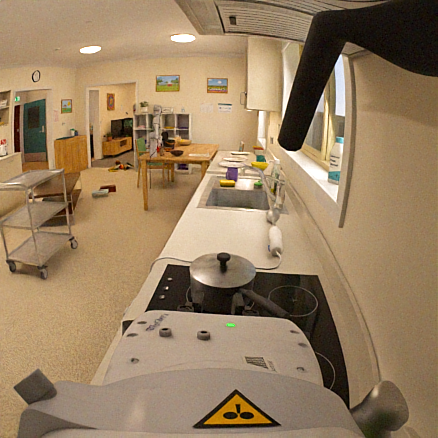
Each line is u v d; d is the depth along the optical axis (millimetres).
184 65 5647
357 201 743
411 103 344
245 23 561
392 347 388
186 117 6053
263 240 1175
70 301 2070
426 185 348
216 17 522
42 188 3498
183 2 418
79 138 6180
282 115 2190
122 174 6173
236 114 5896
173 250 1079
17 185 1904
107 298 2152
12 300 1955
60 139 5687
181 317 157
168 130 6212
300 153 1993
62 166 5857
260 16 485
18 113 7823
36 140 7927
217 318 159
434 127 279
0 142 3935
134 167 6275
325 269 928
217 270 750
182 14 2833
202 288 725
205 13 494
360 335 551
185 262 998
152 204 4299
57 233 2839
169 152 4171
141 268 2602
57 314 1903
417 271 371
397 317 417
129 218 3750
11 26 1859
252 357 104
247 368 74
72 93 6071
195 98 5892
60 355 1524
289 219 1406
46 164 7615
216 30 642
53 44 3285
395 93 417
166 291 828
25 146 8057
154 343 117
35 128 7780
